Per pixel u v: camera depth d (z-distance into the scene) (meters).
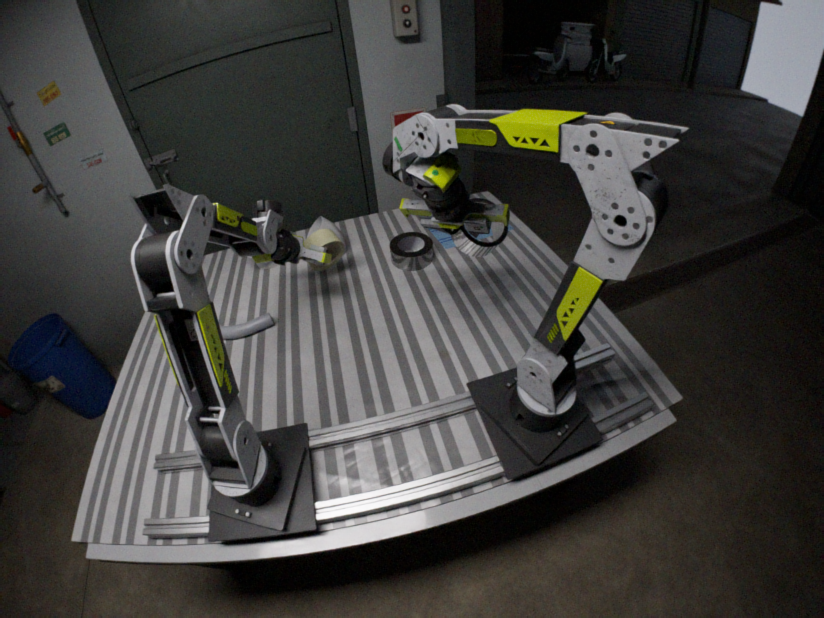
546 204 2.372
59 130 0.891
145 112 0.957
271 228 0.576
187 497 0.496
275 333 0.782
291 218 1.364
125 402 0.671
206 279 1.004
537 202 2.410
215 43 0.876
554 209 2.305
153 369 0.742
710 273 1.544
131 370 0.747
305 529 0.418
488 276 0.822
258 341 0.769
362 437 0.545
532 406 0.431
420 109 1.155
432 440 0.533
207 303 0.366
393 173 0.477
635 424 0.469
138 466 0.545
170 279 0.322
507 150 0.288
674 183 2.428
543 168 2.878
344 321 0.780
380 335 0.731
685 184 2.397
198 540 0.437
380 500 0.445
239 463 0.381
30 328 1.274
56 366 1.191
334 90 1.061
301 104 1.072
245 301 0.890
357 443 0.550
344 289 0.867
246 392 0.662
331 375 0.669
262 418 0.610
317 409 0.612
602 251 0.258
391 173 0.475
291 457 0.494
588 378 0.560
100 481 0.519
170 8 0.766
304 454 0.505
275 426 0.594
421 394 0.605
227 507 0.437
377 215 1.137
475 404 0.537
